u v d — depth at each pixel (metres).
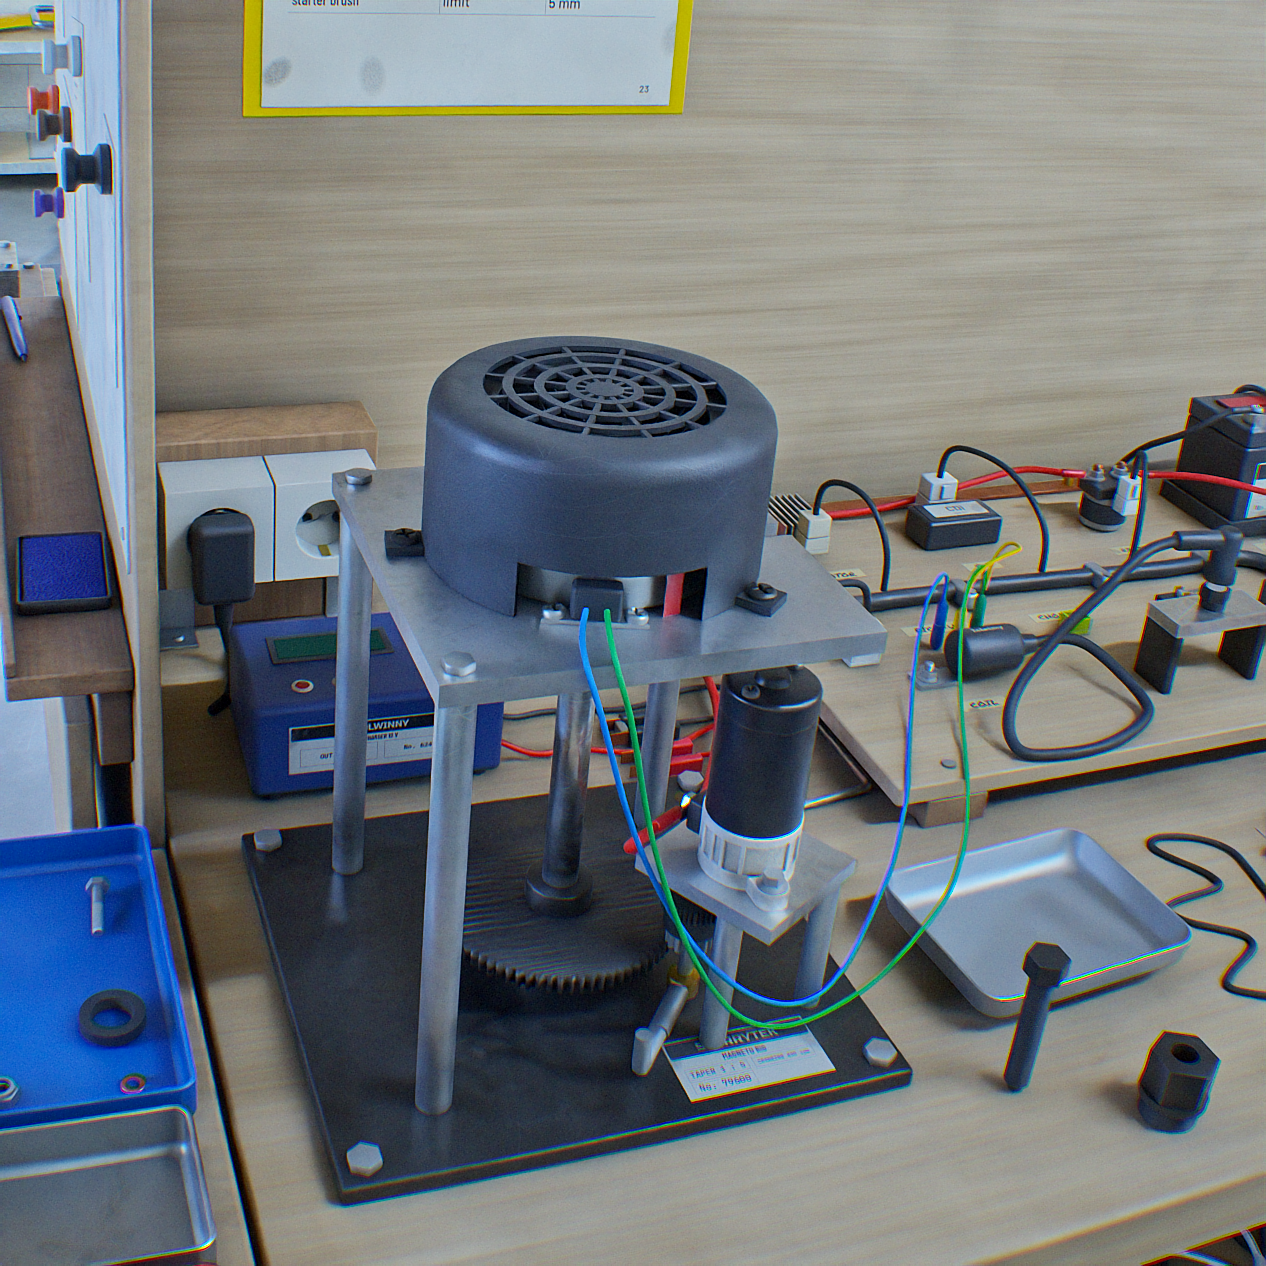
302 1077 0.698
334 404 1.074
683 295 1.150
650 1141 0.672
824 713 0.958
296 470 1.005
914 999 0.766
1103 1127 0.691
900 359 1.227
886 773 0.893
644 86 0.837
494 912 0.751
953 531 1.151
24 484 1.001
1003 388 1.267
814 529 1.109
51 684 0.805
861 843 0.880
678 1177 0.658
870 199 1.169
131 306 0.740
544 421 0.643
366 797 0.894
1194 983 0.782
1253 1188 0.669
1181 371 1.320
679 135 1.105
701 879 0.702
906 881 0.818
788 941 0.787
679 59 0.839
